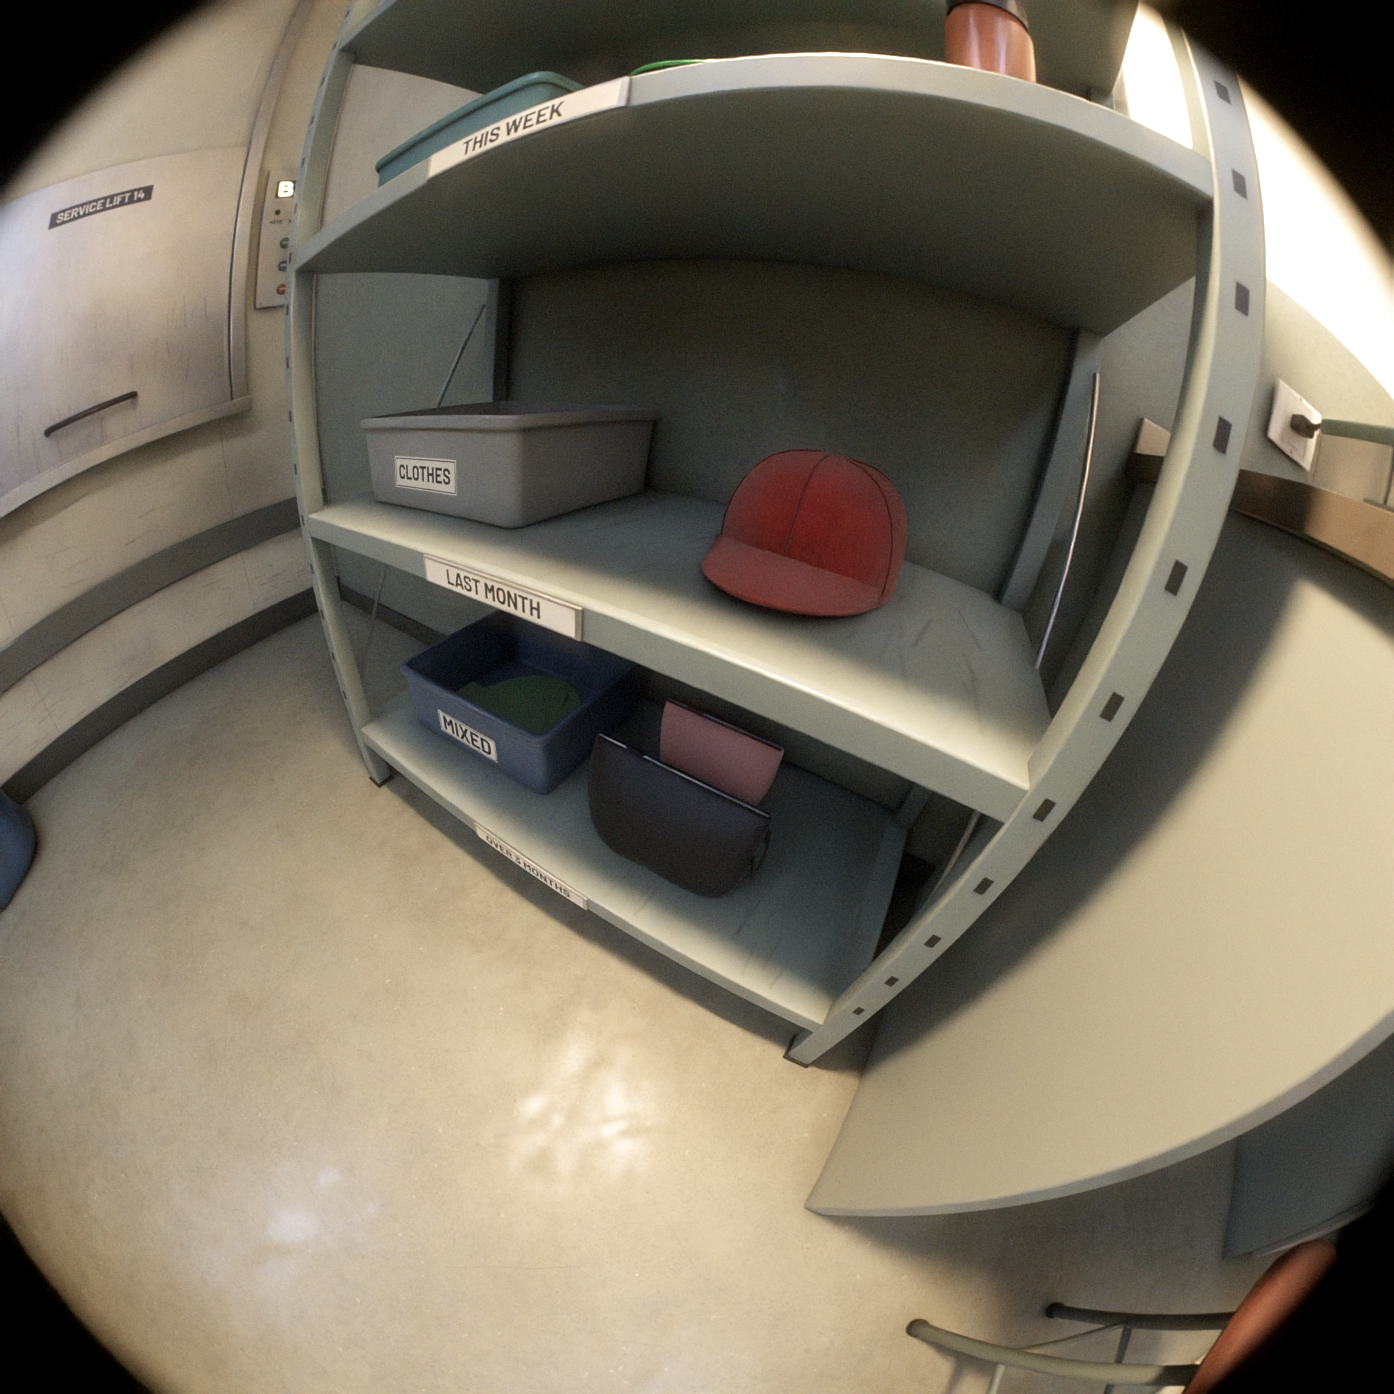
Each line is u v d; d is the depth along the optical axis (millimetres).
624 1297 286
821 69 84
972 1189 184
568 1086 499
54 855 462
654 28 177
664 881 611
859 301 421
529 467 443
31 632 464
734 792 706
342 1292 201
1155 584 151
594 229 367
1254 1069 58
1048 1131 162
